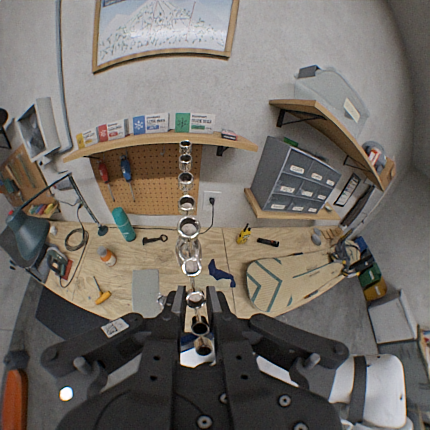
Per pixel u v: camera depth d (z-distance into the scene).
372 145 0.195
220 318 0.054
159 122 0.278
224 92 0.277
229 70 0.209
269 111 0.321
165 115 0.265
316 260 0.592
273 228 0.831
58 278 0.312
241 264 0.619
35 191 0.304
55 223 0.547
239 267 0.606
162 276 0.525
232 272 0.583
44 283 0.230
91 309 0.303
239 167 0.506
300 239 0.782
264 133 0.392
